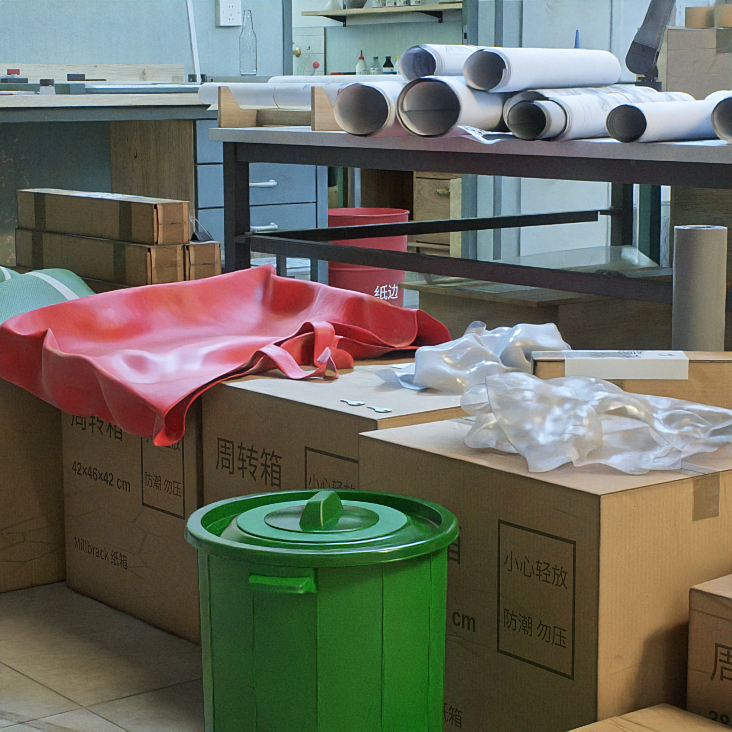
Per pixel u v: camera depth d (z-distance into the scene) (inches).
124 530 113.65
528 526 80.73
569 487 78.36
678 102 109.92
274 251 140.90
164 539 109.89
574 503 78.16
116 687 100.92
